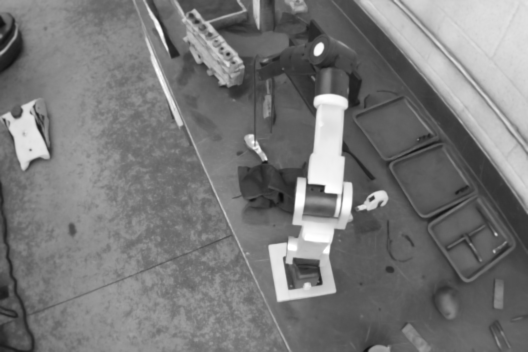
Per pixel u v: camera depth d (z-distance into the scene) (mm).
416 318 1007
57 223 2042
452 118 1242
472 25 1028
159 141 2321
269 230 1123
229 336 1800
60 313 1803
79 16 2904
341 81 689
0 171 2188
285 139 1276
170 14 1573
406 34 1319
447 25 1121
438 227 1135
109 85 2533
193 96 1354
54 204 2097
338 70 698
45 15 2929
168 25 1538
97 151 2277
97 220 2062
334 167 669
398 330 992
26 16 2936
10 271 1870
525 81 930
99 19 2878
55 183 2162
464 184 1210
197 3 1532
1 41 2421
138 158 2260
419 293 1041
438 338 980
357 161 1231
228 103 1342
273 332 1816
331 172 668
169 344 1768
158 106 2450
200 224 2074
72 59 2657
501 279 1060
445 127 1292
